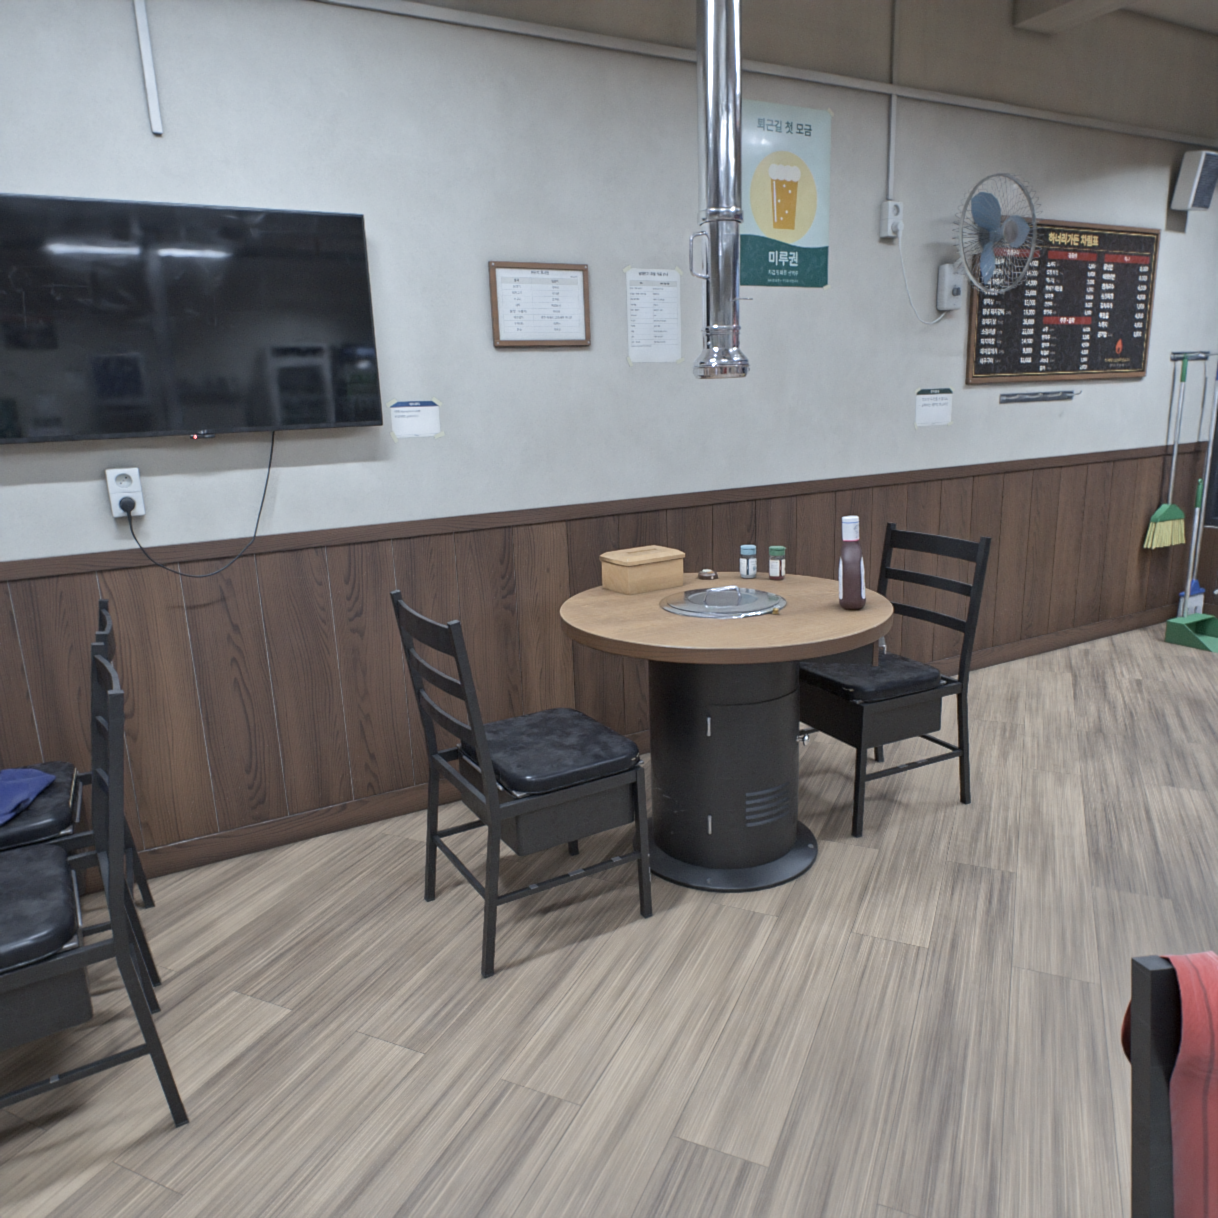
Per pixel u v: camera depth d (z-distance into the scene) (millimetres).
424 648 2867
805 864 2510
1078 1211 1453
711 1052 1832
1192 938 2142
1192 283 4420
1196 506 4398
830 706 2742
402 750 2898
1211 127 4259
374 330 2533
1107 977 2014
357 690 2788
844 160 3283
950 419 3797
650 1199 1504
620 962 2133
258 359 2403
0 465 2237
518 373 2840
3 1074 1846
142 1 2184
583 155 2805
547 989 2046
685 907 2350
